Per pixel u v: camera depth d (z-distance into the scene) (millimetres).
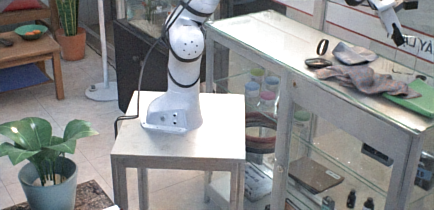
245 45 2317
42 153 1142
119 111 3950
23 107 3974
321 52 2224
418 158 1739
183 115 1876
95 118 3851
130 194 3079
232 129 1921
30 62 3847
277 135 2285
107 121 3816
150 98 2122
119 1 4382
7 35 4071
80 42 4682
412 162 1740
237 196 1834
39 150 1110
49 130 1232
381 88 1867
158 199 3044
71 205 1253
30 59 3839
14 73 4103
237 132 1904
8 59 3714
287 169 2298
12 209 1280
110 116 3881
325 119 2012
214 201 2937
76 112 3923
